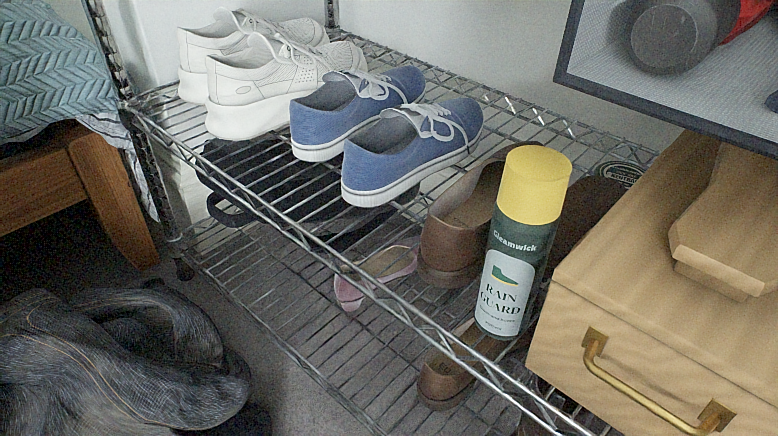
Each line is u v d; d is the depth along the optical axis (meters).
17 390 0.555
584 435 0.396
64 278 1.008
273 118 0.704
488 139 0.926
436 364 0.725
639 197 0.421
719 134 0.248
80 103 0.745
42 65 0.715
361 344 0.904
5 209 0.794
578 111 0.781
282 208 0.742
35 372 0.531
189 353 0.643
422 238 0.481
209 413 0.576
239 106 0.669
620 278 0.352
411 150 0.578
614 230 0.390
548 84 0.794
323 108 0.693
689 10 0.252
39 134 0.833
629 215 0.404
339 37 0.973
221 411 0.589
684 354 0.319
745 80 0.289
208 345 0.653
